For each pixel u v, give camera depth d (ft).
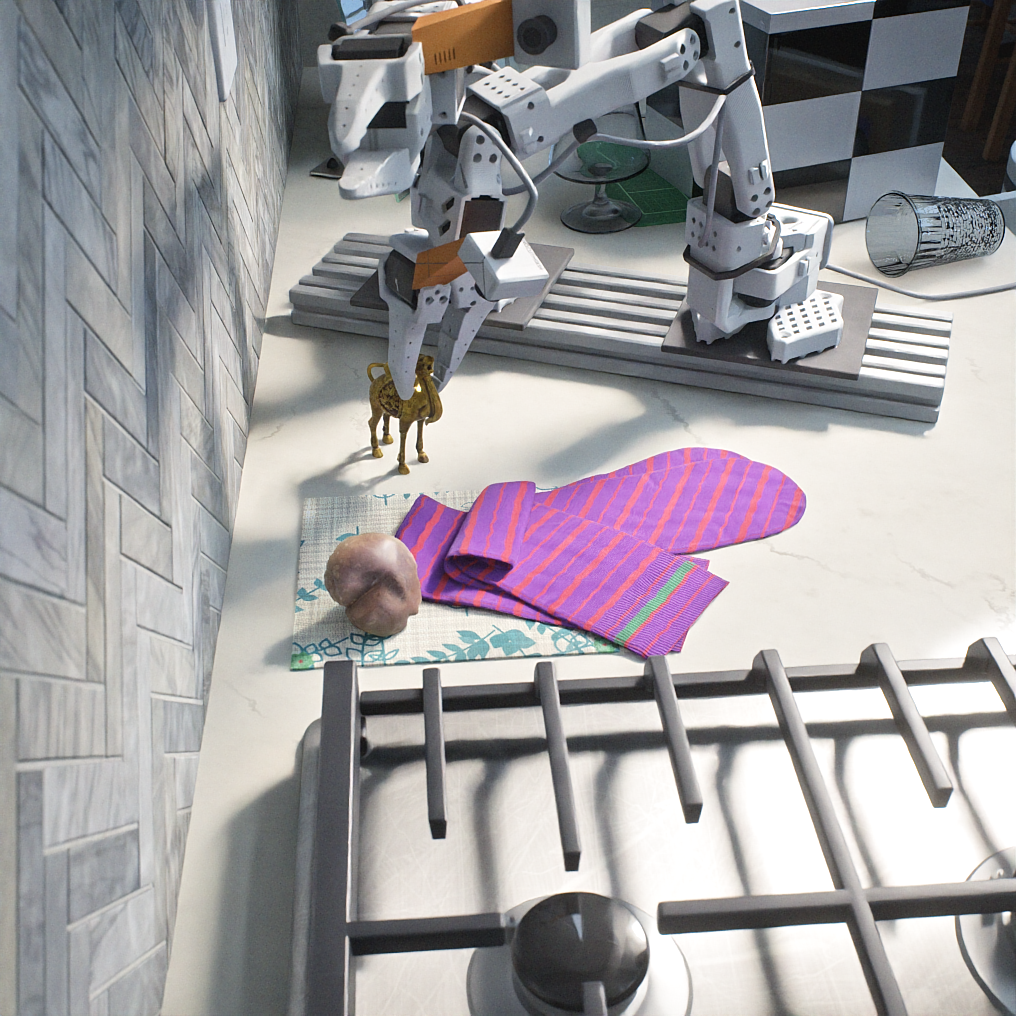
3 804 1.205
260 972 1.879
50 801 1.352
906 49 3.682
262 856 2.046
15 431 1.293
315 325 3.422
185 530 2.171
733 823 2.058
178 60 2.342
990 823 2.054
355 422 3.060
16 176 1.338
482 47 2.144
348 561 2.409
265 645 2.439
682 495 2.790
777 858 2.002
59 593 1.417
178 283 2.224
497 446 2.974
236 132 3.060
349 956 1.699
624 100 2.522
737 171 2.730
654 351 3.155
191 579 2.206
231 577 2.602
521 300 3.287
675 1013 1.783
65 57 1.555
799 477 2.866
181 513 2.141
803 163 3.753
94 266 1.651
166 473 2.032
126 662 1.712
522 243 2.376
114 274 1.752
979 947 1.863
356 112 1.907
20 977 1.228
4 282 1.283
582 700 2.198
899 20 3.622
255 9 3.577
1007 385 3.173
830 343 3.066
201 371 2.425
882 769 2.146
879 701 2.272
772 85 3.576
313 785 2.128
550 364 3.270
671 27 2.543
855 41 3.603
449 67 2.123
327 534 2.703
